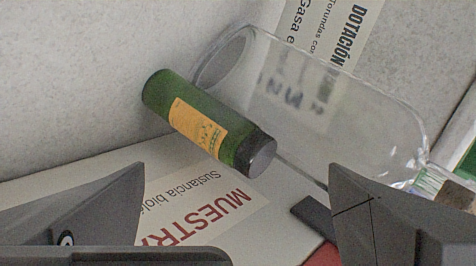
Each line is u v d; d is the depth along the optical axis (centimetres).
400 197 10.9
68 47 21.8
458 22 33.5
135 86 27.2
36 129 22.8
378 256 10.7
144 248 7.4
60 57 21.7
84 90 24.1
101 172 25.7
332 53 40.6
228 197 27.5
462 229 8.6
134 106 28.2
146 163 28.0
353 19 38.6
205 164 30.1
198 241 23.0
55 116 23.4
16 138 22.1
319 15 40.6
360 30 38.4
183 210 24.9
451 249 7.9
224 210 26.1
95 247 7.5
